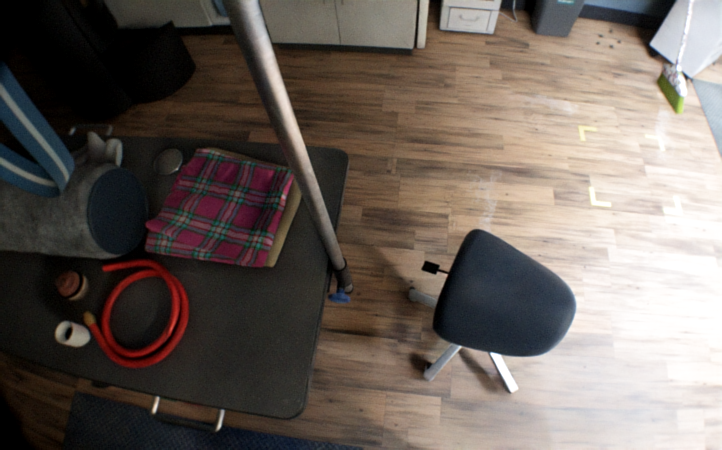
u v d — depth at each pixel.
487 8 2.014
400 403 1.332
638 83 2.011
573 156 1.787
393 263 1.563
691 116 1.908
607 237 1.599
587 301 1.479
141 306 0.725
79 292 0.706
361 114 1.916
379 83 2.010
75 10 1.436
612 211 1.655
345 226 1.641
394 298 1.499
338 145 1.833
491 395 1.337
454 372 1.375
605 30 2.216
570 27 2.102
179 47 1.899
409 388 1.354
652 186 1.711
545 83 2.001
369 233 1.625
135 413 1.303
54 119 1.980
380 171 1.764
